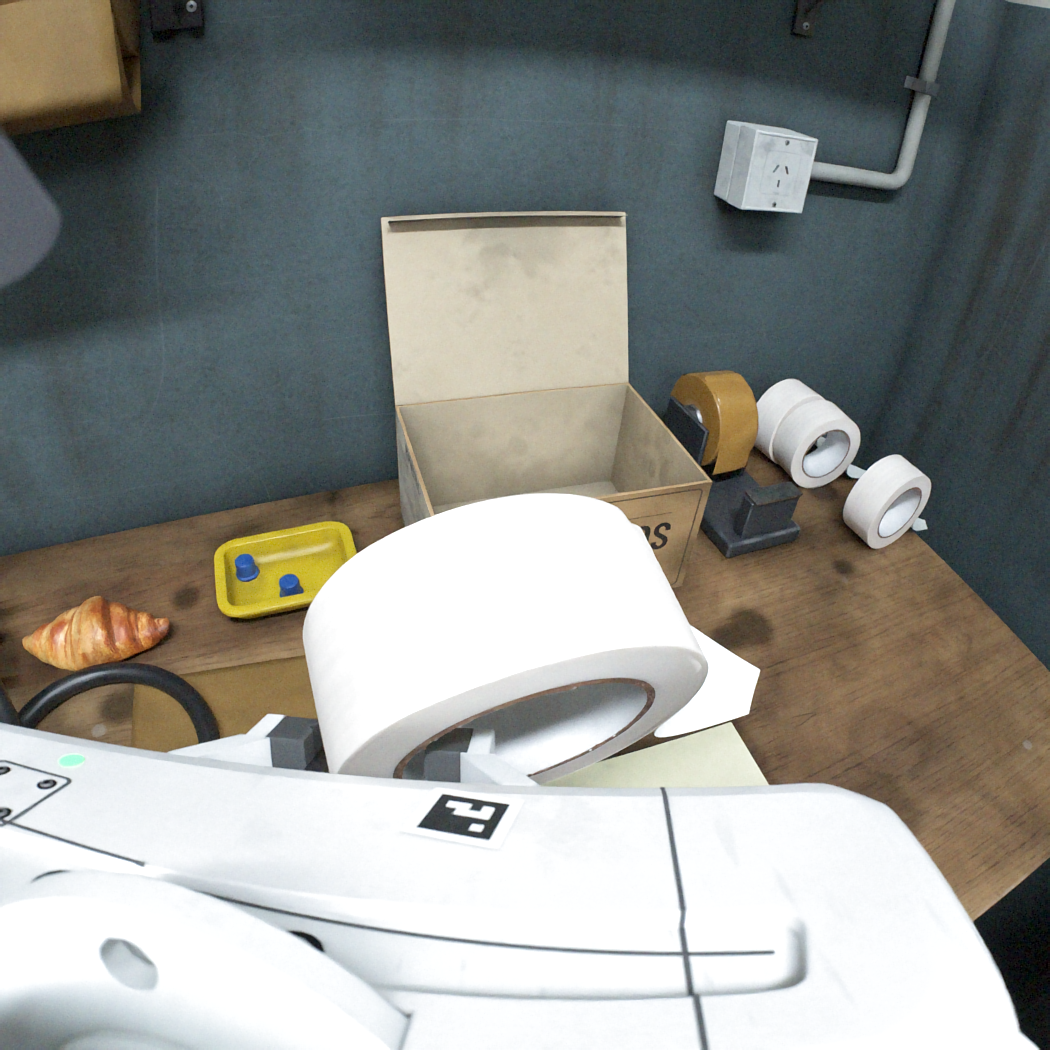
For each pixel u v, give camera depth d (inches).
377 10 16.43
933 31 22.03
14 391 18.88
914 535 27.56
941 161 27.33
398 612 5.18
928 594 24.77
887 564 25.94
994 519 31.41
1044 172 24.03
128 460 22.35
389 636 5.12
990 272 28.39
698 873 3.43
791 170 23.00
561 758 7.31
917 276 31.67
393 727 4.89
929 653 22.40
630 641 5.13
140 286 18.89
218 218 18.67
